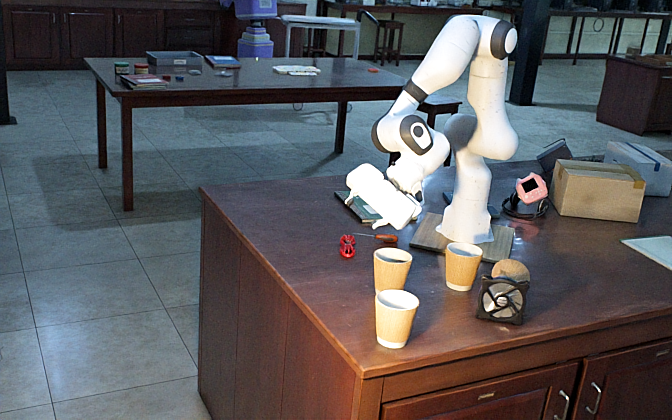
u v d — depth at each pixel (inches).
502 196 111.37
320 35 419.11
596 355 79.23
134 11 343.61
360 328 71.11
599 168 106.80
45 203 187.66
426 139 75.48
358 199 103.71
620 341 80.33
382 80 210.44
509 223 100.87
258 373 90.70
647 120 303.88
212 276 104.88
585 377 79.02
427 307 76.19
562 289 82.67
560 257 91.17
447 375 70.39
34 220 177.04
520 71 343.67
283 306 81.19
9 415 109.07
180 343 131.03
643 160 116.13
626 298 81.78
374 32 431.90
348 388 68.29
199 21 358.32
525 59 339.92
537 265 88.35
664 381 85.82
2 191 193.14
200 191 104.88
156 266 158.95
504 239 94.03
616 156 122.45
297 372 79.22
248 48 349.32
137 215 184.91
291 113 297.63
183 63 208.04
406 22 438.68
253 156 239.01
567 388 78.35
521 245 93.83
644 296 82.61
